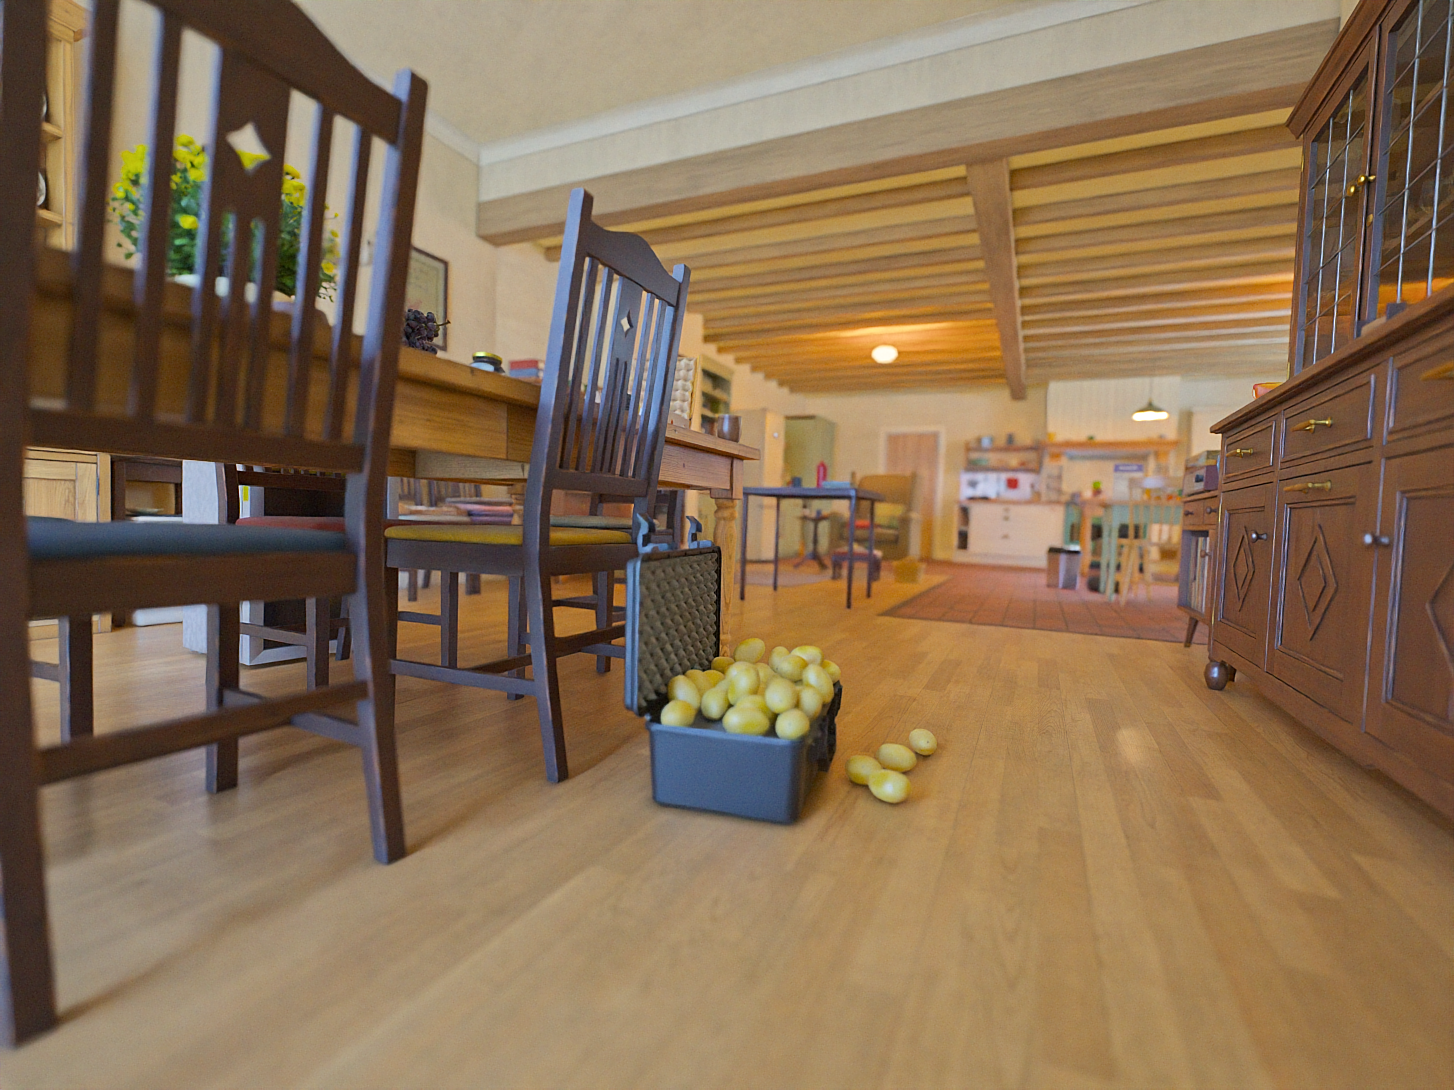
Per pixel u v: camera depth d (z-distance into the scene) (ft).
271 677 6.459
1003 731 5.538
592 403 4.475
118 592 2.367
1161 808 4.091
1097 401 30.209
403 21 11.260
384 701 3.203
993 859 3.389
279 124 2.567
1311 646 4.769
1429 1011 2.396
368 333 3.088
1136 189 13.501
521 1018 2.215
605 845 3.395
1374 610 3.853
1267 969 2.598
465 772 4.280
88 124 2.106
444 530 4.528
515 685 4.293
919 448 34.875
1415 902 3.120
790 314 21.906
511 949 2.563
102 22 2.089
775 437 27.084
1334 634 4.417
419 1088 1.934
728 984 2.411
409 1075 1.977
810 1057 2.095
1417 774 3.352
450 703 5.796
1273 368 26.339
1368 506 3.989
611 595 7.147
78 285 2.159
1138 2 9.979
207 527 2.907
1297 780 4.645
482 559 4.352
